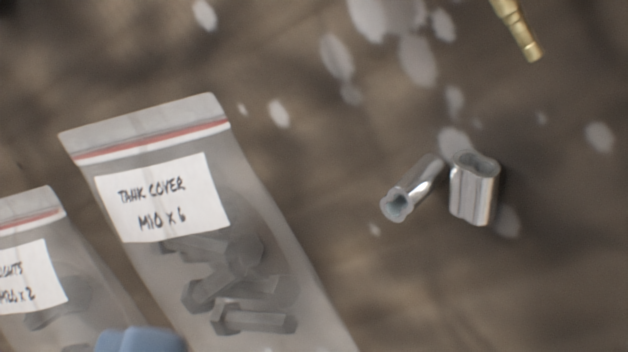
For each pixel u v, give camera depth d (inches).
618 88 19.48
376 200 23.50
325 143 23.49
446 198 22.56
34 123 28.09
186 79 24.69
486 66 20.65
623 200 20.46
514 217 21.90
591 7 19.04
